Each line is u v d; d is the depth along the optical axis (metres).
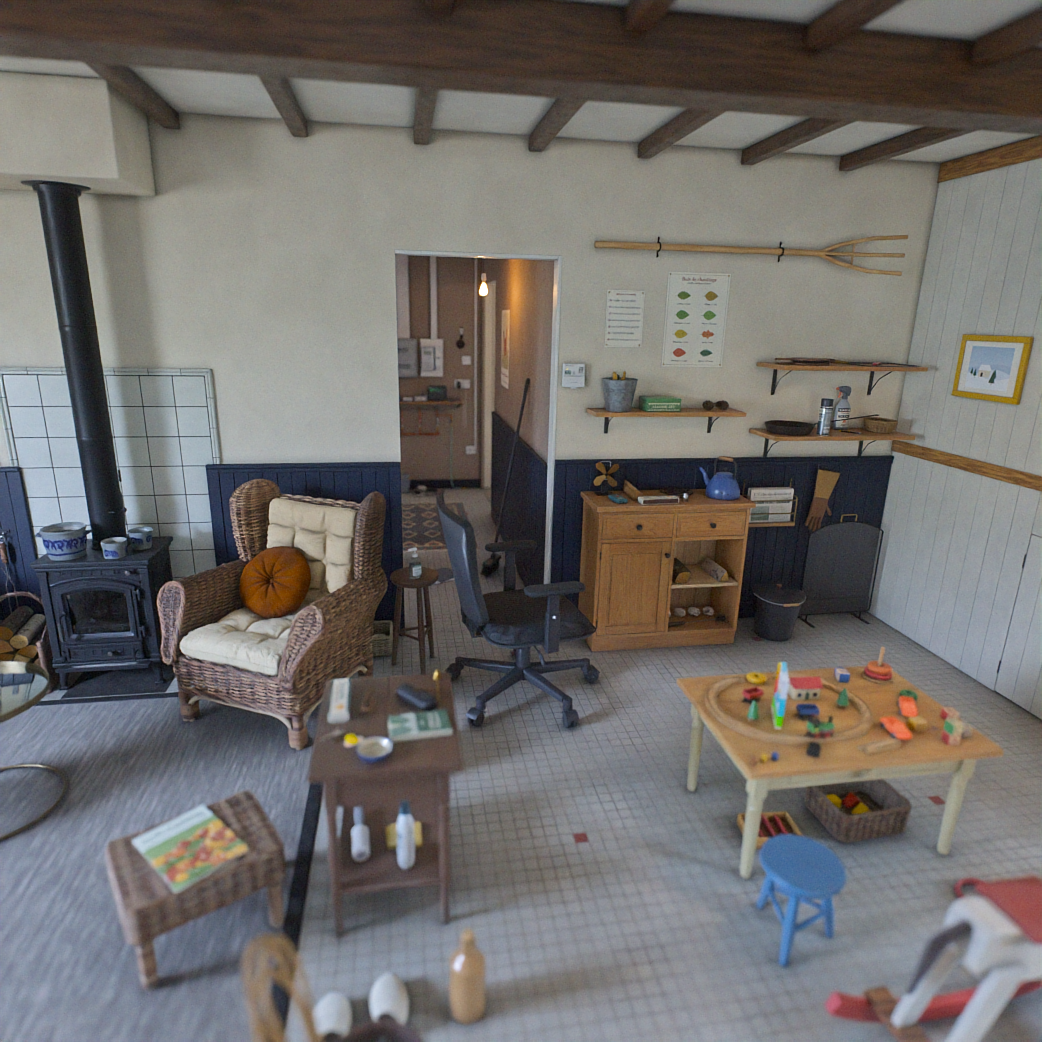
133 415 3.507
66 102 2.729
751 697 2.533
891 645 4.086
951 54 2.180
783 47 2.093
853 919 2.197
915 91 2.194
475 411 7.382
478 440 7.487
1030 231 3.316
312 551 3.361
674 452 4.056
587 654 3.895
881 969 2.029
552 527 4.054
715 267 3.793
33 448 3.473
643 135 3.404
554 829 2.556
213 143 3.242
